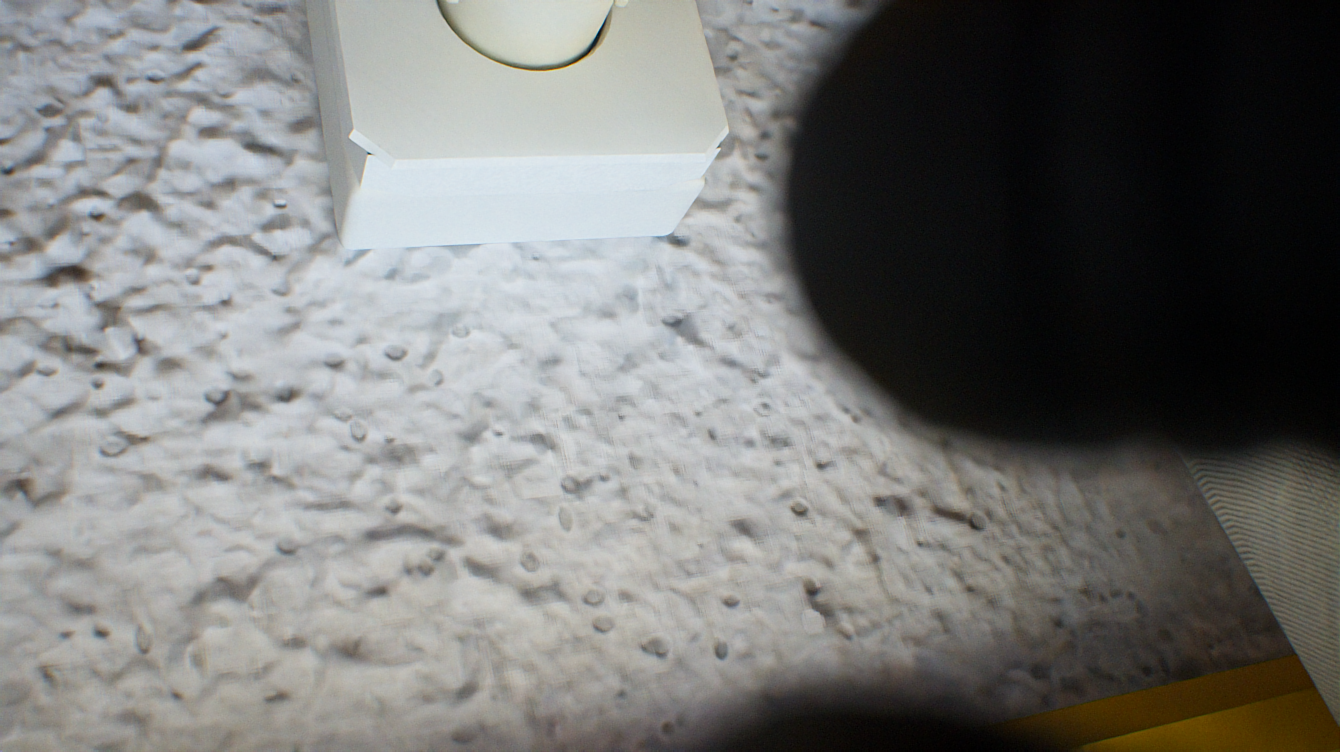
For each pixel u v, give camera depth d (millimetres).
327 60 281
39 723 235
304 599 259
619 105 276
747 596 290
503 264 301
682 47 287
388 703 256
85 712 238
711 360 309
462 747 258
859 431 315
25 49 283
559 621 274
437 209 278
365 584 264
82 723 237
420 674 260
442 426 281
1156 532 333
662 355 305
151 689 243
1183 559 332
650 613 281
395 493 273
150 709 242
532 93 270
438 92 263
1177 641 322
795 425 310
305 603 258
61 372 260
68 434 256
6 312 260
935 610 304
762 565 294
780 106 345
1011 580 313
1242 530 219
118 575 249
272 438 268
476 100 265
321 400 275
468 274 297
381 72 260
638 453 294
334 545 264
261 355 274
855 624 296
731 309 316
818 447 310
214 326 273
